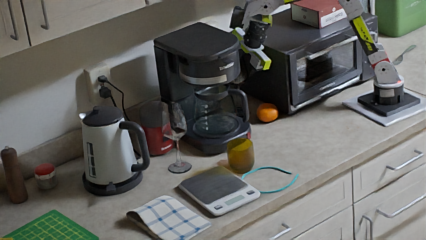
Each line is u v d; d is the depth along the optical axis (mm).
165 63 2534
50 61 2489
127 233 2216
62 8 2076
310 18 2720
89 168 2395
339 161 2407
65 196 2420
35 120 2520
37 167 2468
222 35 2506
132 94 2703
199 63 2410
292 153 2479
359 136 2519
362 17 2746
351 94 2771
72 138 2581
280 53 2588
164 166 2503
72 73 2546
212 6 2786
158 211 2250
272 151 2504
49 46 2472
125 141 2379
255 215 2252
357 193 2510
